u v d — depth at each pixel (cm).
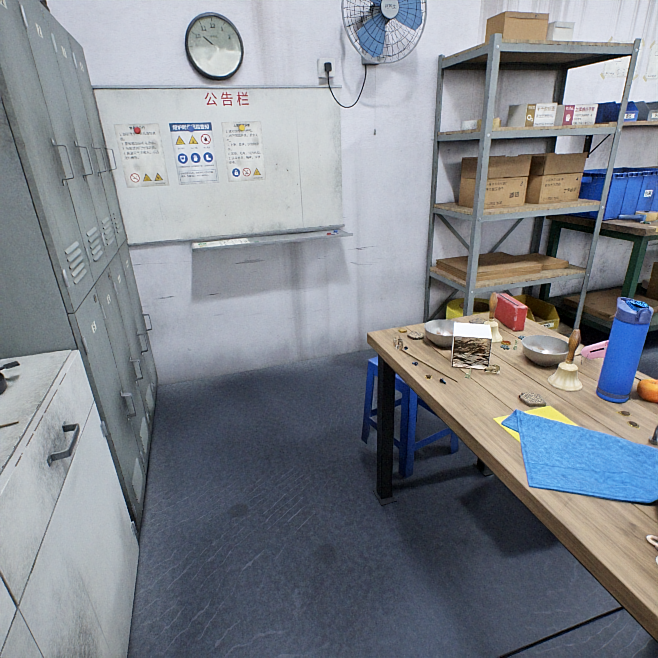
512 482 83.7
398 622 128.6
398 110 246.8
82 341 122.3
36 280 113.0
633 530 70.5
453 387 113.9
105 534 115.3
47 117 122.8
